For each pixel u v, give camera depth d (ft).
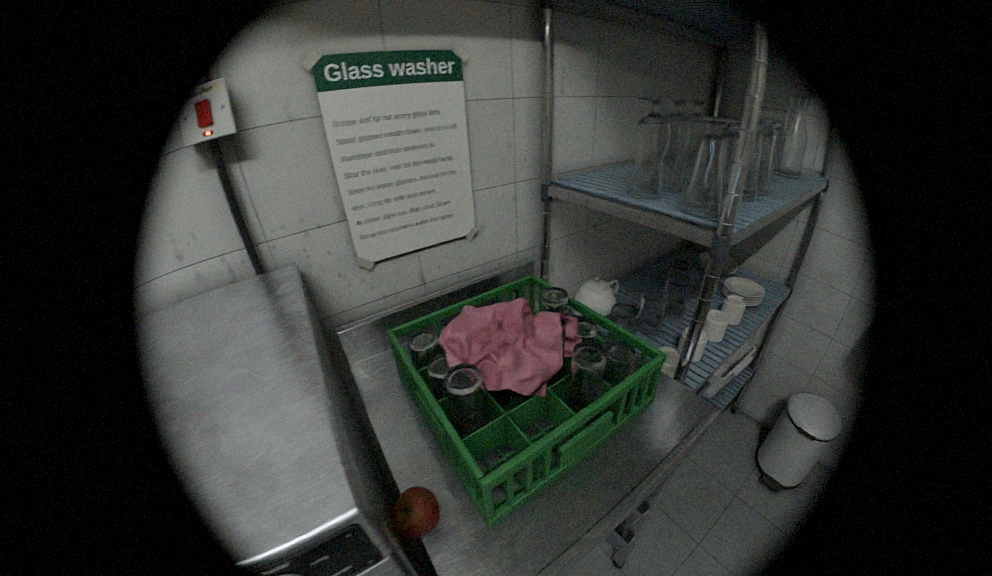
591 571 3.518
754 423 5.027
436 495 1.670
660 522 3.921
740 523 3.744
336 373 2.004
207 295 1.728
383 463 3.320
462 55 2.144
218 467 0.828
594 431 1.722
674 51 3.298
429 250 2.637
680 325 3.445
